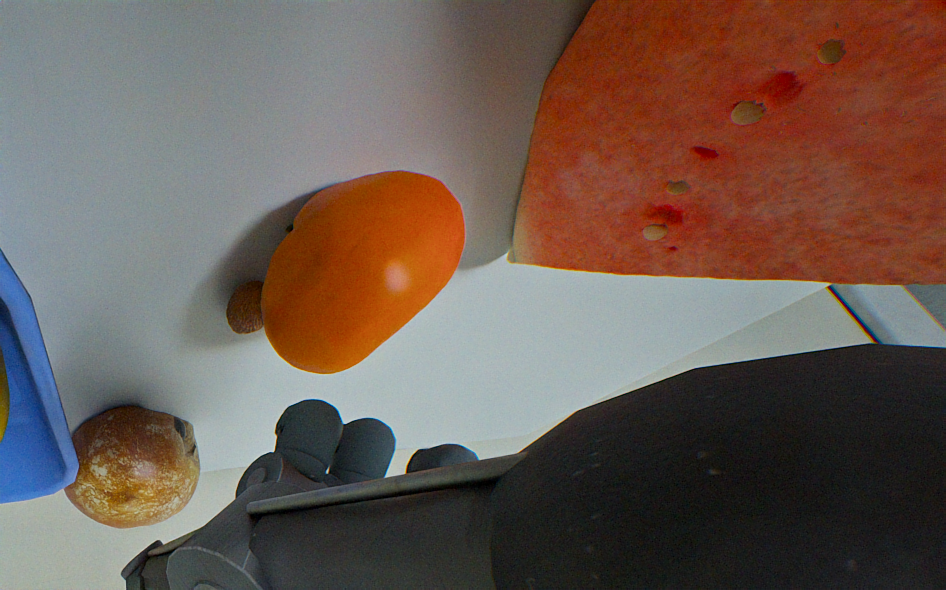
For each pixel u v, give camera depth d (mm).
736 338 465
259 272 159
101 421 231
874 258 86
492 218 150
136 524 260
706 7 80
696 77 88
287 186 129
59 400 143
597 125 108
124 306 166
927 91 68
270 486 61
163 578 73
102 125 107
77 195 123
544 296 195
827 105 78
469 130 120
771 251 99
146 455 225
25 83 97
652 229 116
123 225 134
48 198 123
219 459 332
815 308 484
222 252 148
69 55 94
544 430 416
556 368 264
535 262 155
